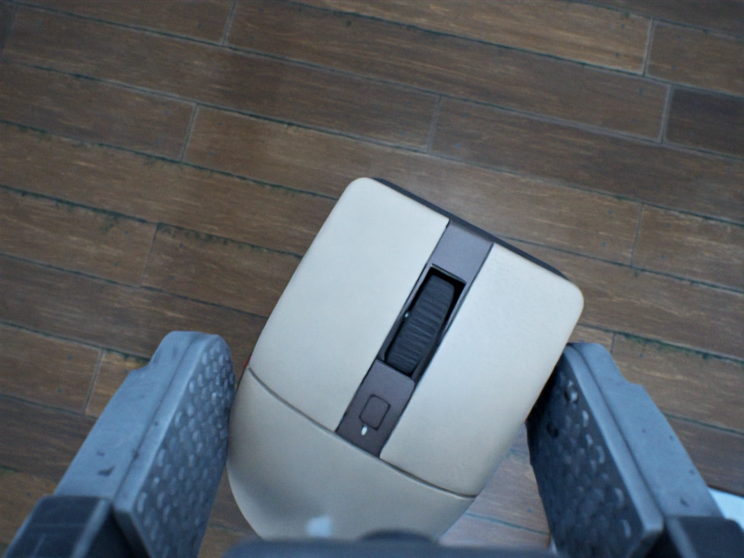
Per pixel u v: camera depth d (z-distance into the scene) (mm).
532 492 363
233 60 407
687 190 387
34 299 386
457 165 393
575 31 405
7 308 386
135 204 394
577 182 389
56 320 384
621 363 372
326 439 104
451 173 392
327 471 105
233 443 119
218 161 397
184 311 383
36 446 373
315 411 104
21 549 67
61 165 399
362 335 102
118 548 76
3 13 416
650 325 375
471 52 404
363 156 395
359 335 102
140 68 408
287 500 110
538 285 101
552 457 109
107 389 377
